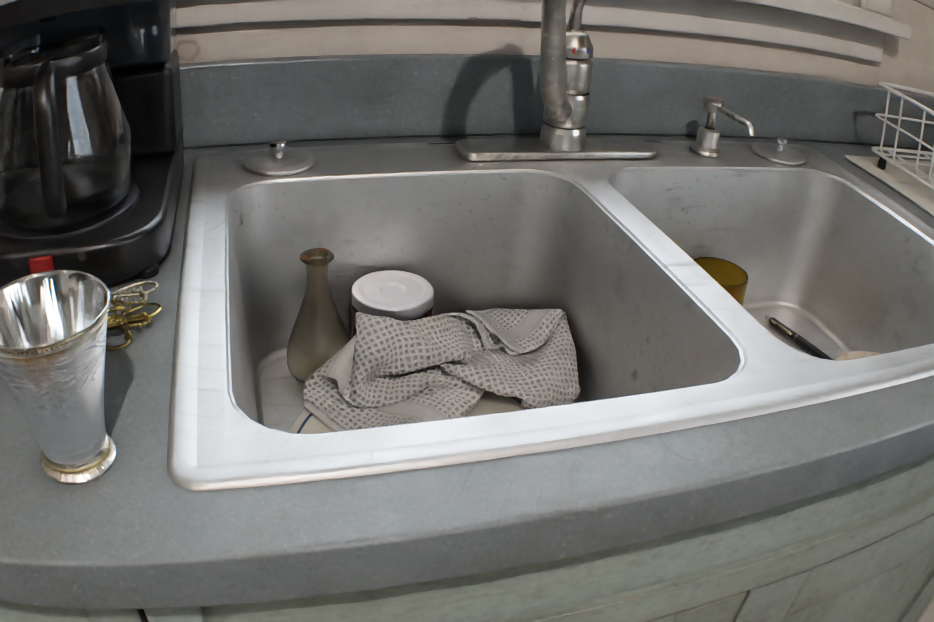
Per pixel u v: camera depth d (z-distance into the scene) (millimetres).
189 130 840
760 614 608
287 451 423
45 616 403
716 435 463
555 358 785
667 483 423
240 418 444
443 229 848
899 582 727
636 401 486
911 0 1025
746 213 951
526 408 762
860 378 518
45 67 472
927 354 556
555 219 855
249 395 663
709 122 933
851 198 918
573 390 782
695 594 551
